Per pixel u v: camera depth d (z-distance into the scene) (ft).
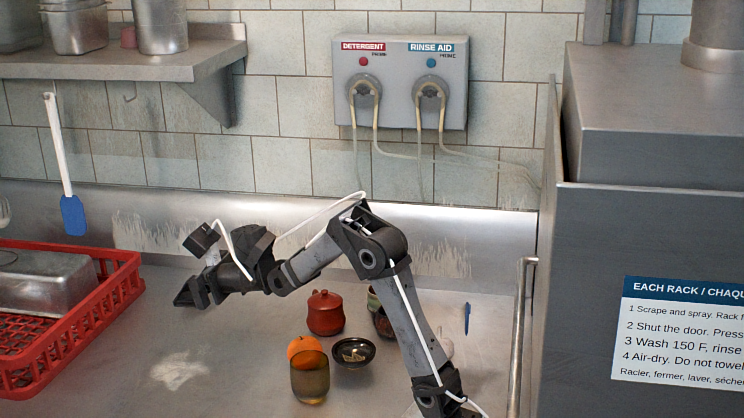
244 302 5.925
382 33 5.415
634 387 3.399
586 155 3.118
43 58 5.159
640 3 4.959
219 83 5.658
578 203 3.107
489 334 5.414
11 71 5.065
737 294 3.113
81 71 4.949
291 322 5.627
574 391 3.475
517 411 3.840
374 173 5.870
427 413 4.099
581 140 3.100
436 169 5.746
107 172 6.401
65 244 6.248
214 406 4.691
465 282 5.972
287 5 5.481
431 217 5.833
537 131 5.459
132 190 6.382
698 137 2.989
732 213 2.983
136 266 5.974
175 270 6.470
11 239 6.365
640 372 3.359
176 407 4.687
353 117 5.380
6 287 5.715
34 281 5.635
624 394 3.425
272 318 5.687
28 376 5.019
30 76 5.049
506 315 5.658
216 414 4.616
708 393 3.330
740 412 3.334
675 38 4.998
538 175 5.590
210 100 5.517
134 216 6.404
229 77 5.790
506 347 5.251
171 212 6.305
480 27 5.249
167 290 6.133
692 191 2.993
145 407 4.690
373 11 5.365
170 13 5.056
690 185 3.073
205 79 5.407
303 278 4.386
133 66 4.853
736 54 3.919
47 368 4.952
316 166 5.953
